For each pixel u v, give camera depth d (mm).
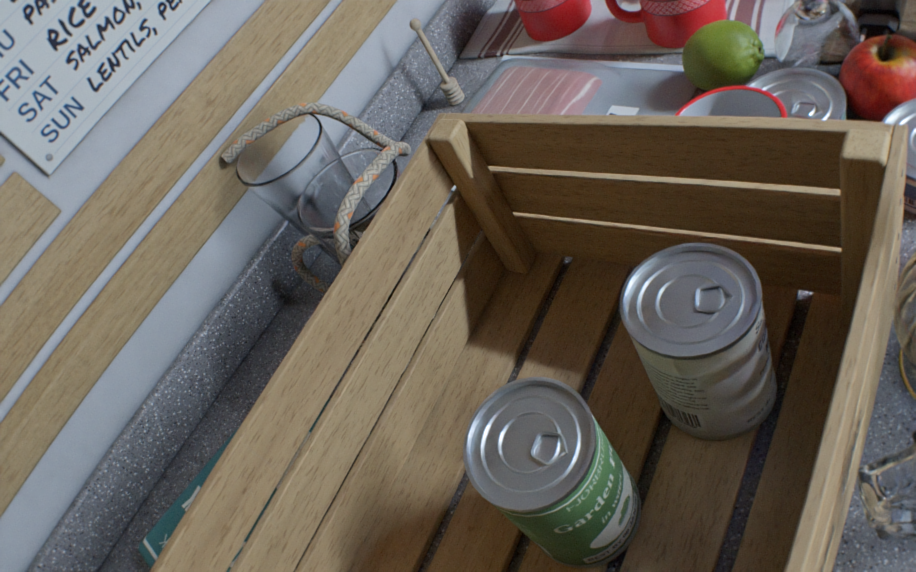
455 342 555
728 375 382
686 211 458
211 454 632
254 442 405
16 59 481
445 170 509
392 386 499
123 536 618
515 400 396
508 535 464
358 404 472
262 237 691
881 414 417
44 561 561
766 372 409
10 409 531
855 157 331
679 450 449
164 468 640
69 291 551
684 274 399
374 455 495
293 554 445
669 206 461
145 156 578
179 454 649
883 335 392
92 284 568
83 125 531
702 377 381
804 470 411
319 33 692
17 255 513
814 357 448
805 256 442
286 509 434
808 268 450
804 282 464
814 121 358
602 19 770
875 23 571
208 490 384
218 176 635
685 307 386
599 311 537
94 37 523
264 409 407
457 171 501
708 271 394
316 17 690
